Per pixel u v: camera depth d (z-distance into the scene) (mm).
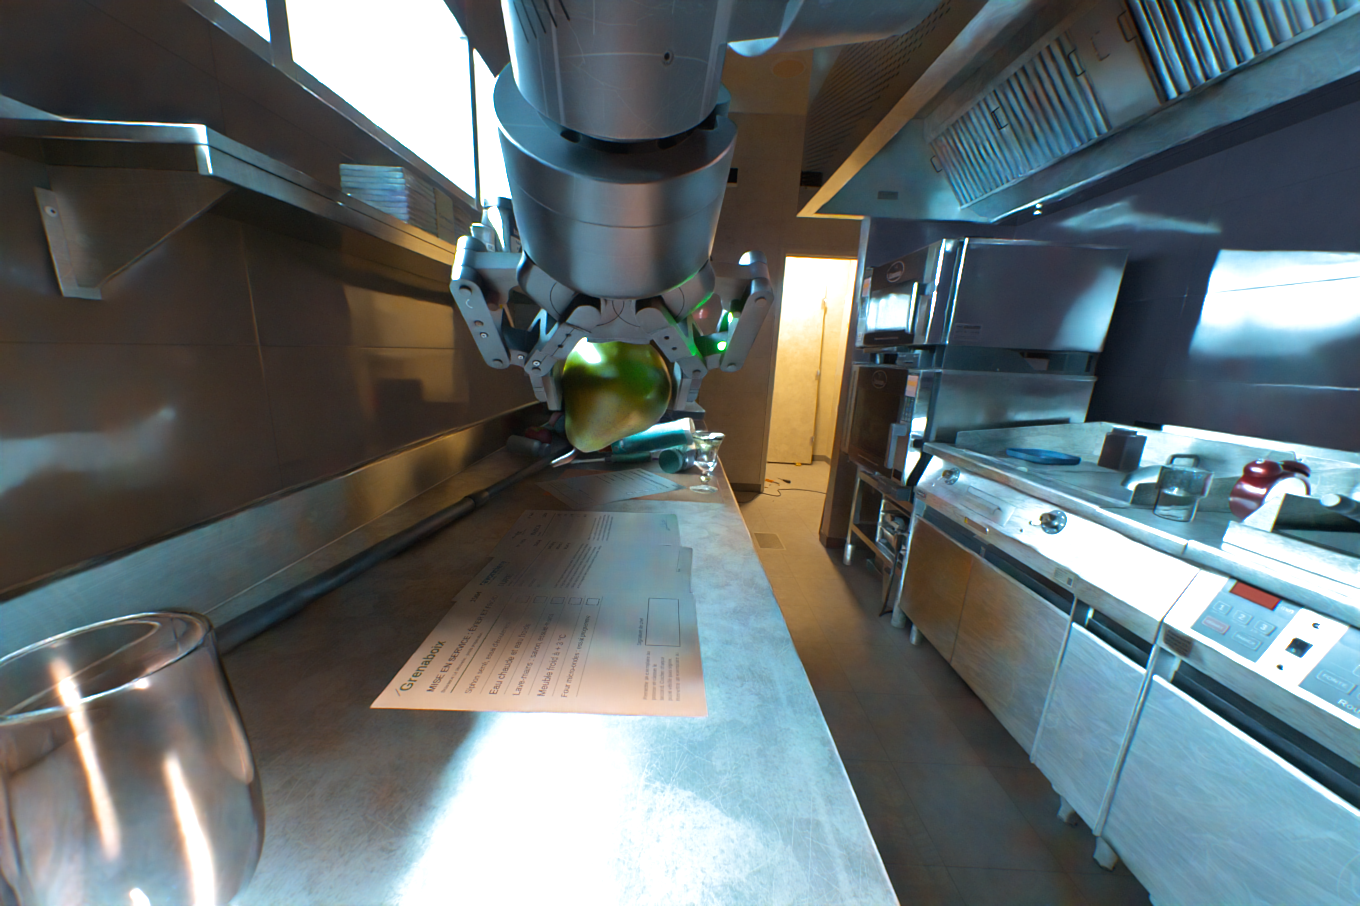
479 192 1273
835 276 5073
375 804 320
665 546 755
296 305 656
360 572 613
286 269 637
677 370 267
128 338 457
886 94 1467
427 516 847
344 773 342
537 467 1153
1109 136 1689
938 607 1754
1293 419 1379
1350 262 1277
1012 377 1853
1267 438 1437
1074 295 1776
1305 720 734
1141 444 1535
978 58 1921
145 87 462
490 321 204
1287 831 759
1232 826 831
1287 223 1413
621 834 307
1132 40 1441
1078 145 1780
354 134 755
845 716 1606
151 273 474
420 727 385
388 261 802
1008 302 1786
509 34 115
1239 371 1517
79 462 424
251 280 586
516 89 136
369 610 547
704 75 117
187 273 509
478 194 1267
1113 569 1075
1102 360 2005
